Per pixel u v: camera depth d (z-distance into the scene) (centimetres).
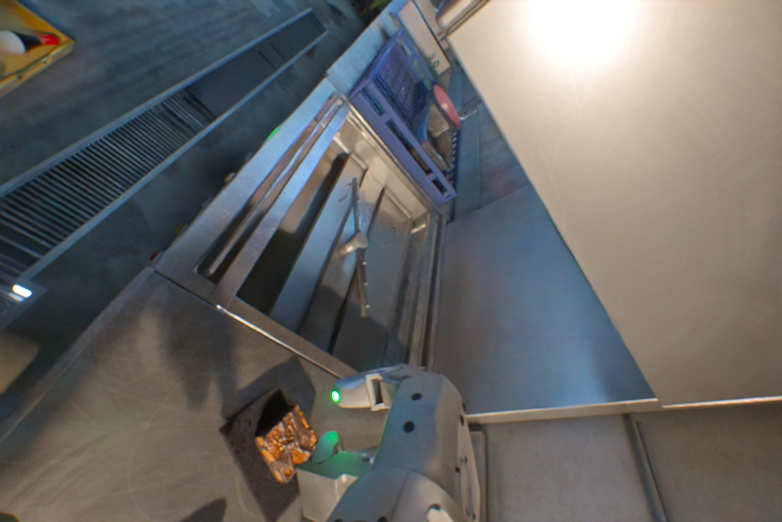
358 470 16.4
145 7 158.5
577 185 25.4
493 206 114.2
